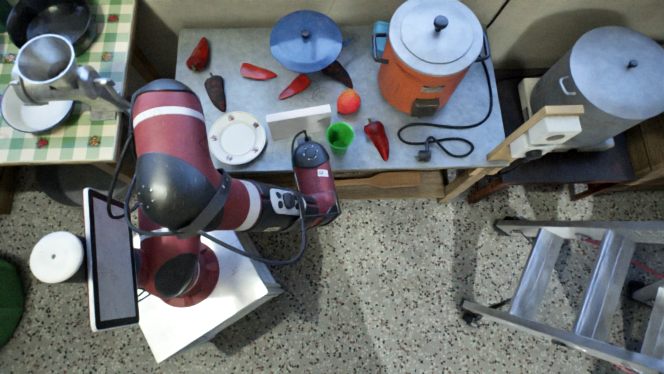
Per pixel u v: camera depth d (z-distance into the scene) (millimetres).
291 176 1691
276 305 1661
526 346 1627
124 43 1121
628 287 1701
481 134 1227
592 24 1399
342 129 1147
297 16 1179
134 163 1830
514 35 1447
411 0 1044
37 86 902
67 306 1649
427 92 1073
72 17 1139
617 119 1163
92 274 652
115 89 1078
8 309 1536
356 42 1318
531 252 1457
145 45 1441
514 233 1674
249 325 1637
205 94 1255
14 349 1599
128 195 670
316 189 869
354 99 1179
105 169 1190
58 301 1654
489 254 1734
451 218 1779
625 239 1227
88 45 1104
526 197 1812
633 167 1547
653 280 1711
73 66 858
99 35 1127
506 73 1588
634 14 1353
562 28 1416
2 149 1024
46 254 608
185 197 514
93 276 654
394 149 1209
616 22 1392
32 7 1119
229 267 1200
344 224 1765
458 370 1597
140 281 845
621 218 1788
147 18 1300
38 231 1738
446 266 1717
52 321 1632
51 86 917
